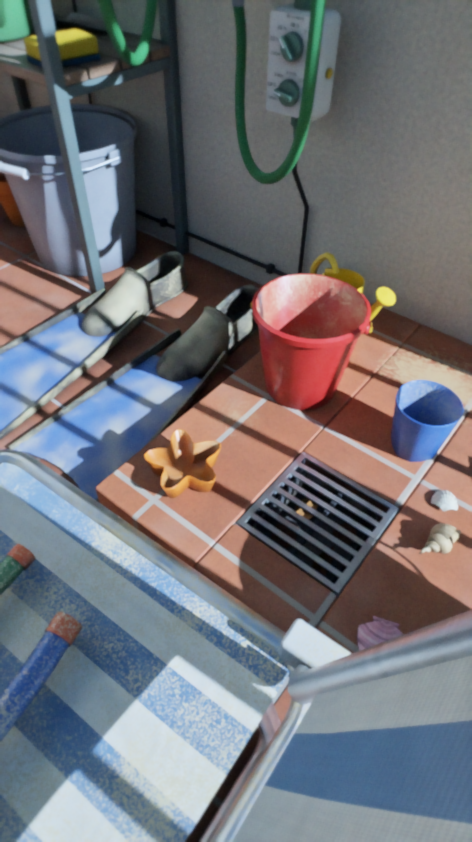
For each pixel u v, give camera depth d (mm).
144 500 689
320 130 867
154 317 1063
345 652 423
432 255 867
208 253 1197
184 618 478
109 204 1061
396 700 264
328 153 881
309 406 792
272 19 724
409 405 747
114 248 1138
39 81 822
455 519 675
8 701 407
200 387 893
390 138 804
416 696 249
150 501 688
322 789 272
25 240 1260
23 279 1149
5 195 1233
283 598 602
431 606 597
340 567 690
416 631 270
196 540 650
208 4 866
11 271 1170
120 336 985
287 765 326
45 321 1050
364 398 820
